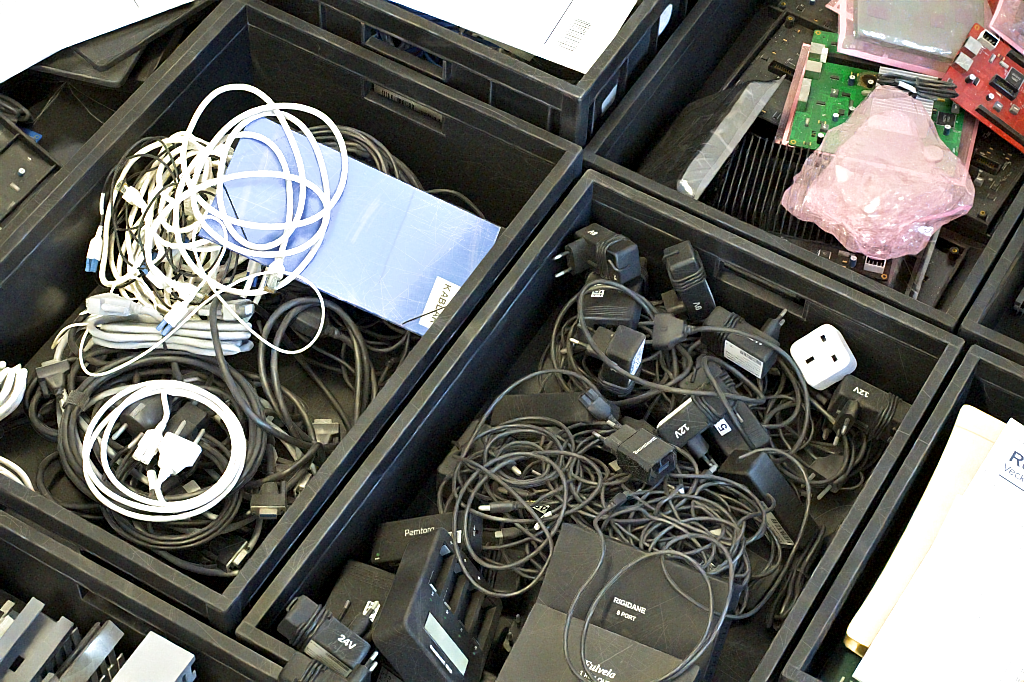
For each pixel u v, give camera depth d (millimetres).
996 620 1832
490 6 2144
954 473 1915
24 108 2226
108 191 2107
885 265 2122
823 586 1841
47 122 2256
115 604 1836
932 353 2009
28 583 1913
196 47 2152
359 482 1881
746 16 2393
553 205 2079
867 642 1823
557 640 1782
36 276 2054
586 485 1994
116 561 1819
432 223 2056
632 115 2172
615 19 2144
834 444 2008
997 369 1977
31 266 2038
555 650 1777
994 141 2288
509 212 2204
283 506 1928
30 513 1845
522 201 2179
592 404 1957
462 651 1808
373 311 2023
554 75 2195
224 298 1987
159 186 2058
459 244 2060
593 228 2101
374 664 1762
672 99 2275
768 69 2339
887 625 1814
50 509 1827
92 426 1917
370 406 1899
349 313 2119
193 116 2049
